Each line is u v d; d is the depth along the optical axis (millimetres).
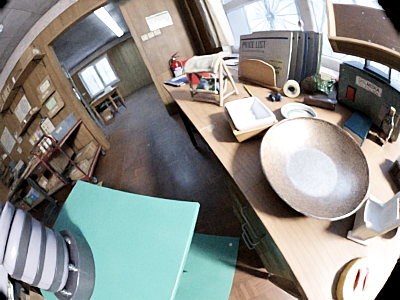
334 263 64
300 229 127
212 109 430
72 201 355
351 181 113
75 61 3540
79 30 1706
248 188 205
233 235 727
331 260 70
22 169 1133
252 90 453
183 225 213
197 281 556
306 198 148
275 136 226
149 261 175
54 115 1456
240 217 606
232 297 432
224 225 796
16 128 1104
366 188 76
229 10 905
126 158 1755
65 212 323
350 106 204
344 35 117
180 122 1961
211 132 343
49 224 1151
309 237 112
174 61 1637
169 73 1823
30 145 1438
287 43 281
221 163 269
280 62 343
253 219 368
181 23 1400
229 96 466
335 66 406
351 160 128
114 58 4635
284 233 134
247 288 449
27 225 90
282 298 314
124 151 1915
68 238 185
